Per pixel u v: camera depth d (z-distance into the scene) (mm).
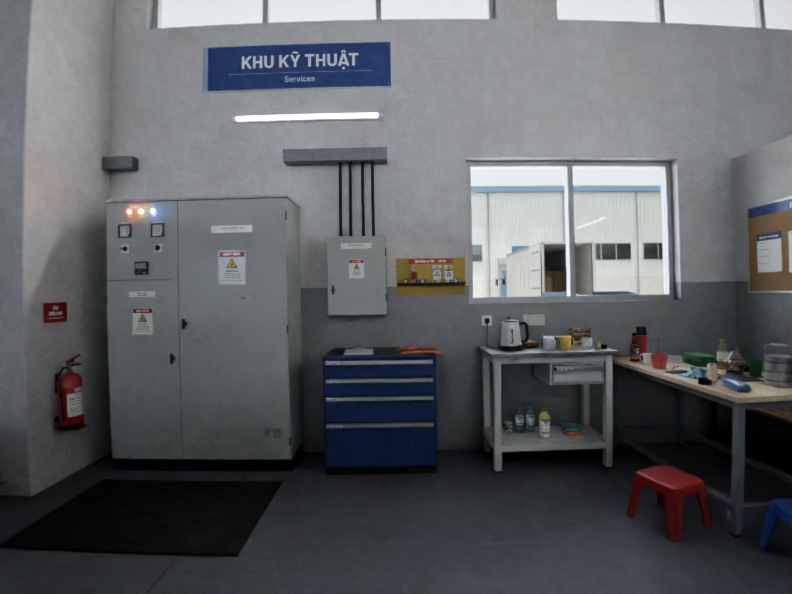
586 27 3254
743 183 3138
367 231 3241
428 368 2769
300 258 3238
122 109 3237
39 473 2498
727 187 3253
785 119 3258
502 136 3248
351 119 3222
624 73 3254
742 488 1923
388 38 3248
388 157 3244
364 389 2767
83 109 2935
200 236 2837
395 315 3239
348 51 3233
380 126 3245
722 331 3249
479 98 3248
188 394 2832
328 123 3243
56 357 2680
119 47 3239
